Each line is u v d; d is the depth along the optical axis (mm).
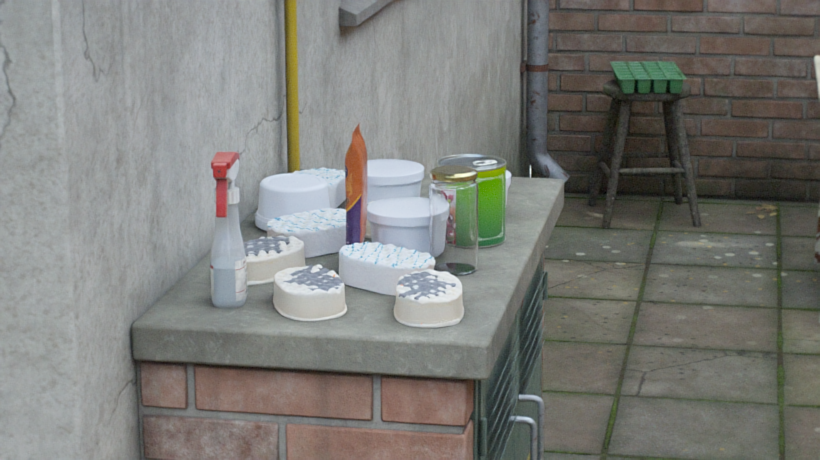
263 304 2451
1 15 2102
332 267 2619
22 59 2111
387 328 2350
